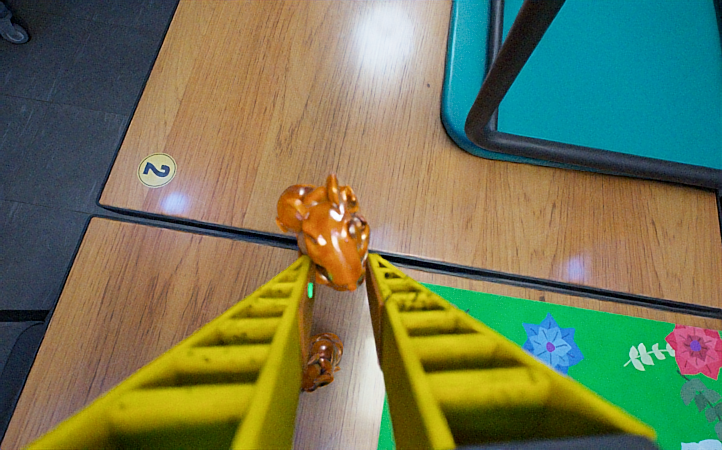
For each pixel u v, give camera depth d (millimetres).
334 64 378
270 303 82
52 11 1248
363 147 352
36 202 1056
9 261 1004
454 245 330
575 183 355
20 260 1006
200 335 65
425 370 64
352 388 290
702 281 334
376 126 360
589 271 330
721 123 365
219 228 330
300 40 384
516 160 348
